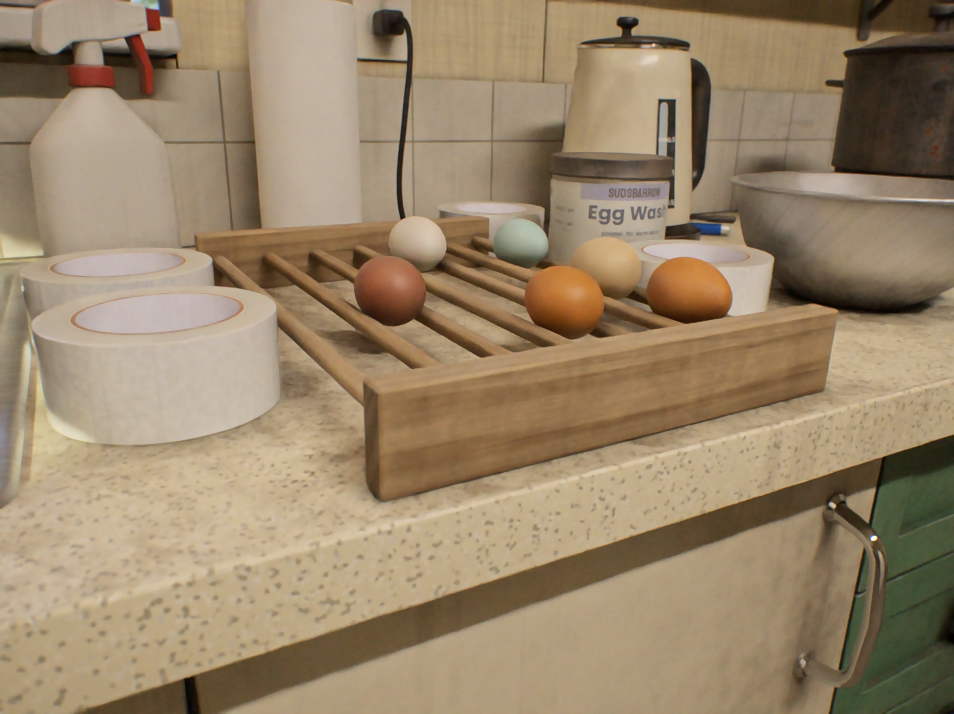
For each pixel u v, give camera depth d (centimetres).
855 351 49.2
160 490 29.9
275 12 64.7
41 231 59.3
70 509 28.4
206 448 33.6
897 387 42.9
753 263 52.3
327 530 27.4
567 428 33.0
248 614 26.0
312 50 65.9
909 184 68.5
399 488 29.4
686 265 44.0
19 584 24.0
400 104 86.1
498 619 37.5
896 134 84.5
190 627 25.0
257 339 36.1
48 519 27.7
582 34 95.8
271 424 36.3
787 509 46.9
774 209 57.7
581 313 41.0
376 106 84.8
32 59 69.0
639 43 74.6
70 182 57.3
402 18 77.5
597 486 32.5
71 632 23.1
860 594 54.7
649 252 58.7
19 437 34.0
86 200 58.1
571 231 62.3
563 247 63.3
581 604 40.1
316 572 26.8
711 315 43.1
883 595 47.0
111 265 51.6
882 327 54.9
